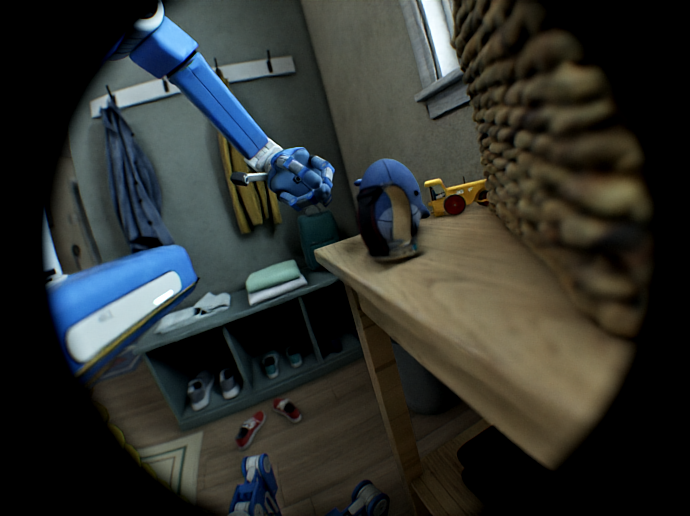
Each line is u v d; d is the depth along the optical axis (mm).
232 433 1031
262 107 1373
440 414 900
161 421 1168
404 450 510
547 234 145
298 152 446
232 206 1380
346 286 455
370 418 966
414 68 776
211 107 435
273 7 1320
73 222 3014
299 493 729
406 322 192
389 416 485
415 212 346
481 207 452
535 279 173
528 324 132
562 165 116
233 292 1428
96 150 1122
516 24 113
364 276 270
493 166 303
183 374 1288
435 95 722
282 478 791
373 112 1079
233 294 1385
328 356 1314
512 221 260
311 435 949
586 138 90
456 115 696
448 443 596
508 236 272
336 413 1030
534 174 150
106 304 184
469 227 347
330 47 1230
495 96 216
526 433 154
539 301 148
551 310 137
